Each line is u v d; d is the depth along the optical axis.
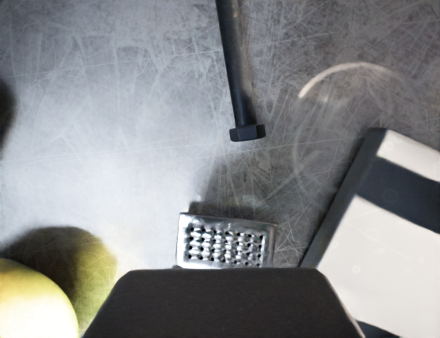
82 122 0.207
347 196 0.182
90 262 0.218
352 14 0.189
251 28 0.194
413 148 0.175
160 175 0.208
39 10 0.201
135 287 0.051
